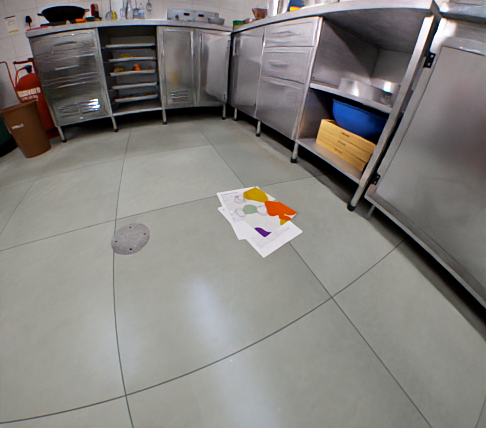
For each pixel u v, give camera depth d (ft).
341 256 2.133
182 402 0.934
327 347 1.343
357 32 2.371
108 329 1.187
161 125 5.043
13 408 0.507
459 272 1.505
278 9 2.751
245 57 4.123
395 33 1.852
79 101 3.389
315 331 1.448
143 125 4.986
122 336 1.179
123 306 1.363
